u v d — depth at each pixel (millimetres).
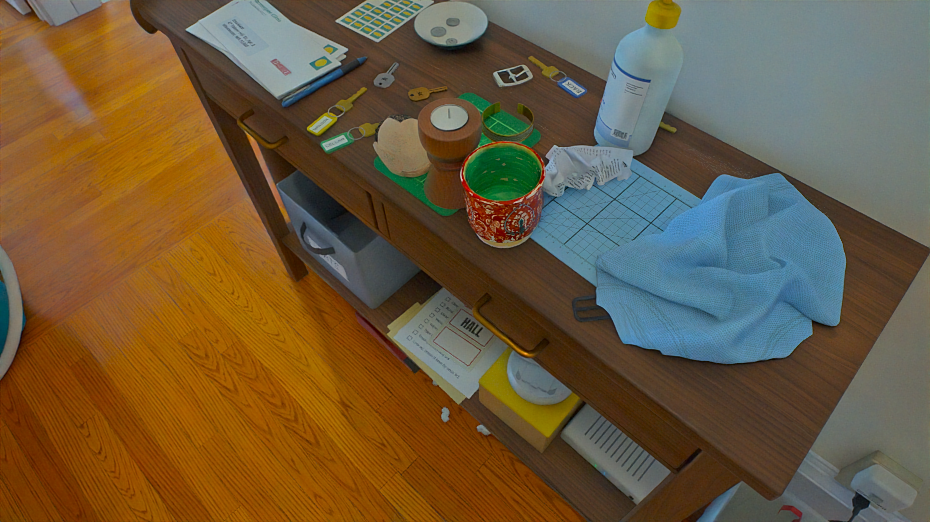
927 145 583
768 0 605
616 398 623
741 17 635
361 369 1416
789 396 523
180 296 1554
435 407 1355
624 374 540
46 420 1367
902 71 558
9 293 1455
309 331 1481
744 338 541
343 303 1525
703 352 525
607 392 630
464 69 805
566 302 586
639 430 632
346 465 1285
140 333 1493
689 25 685
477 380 1183
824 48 595
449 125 582
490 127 732
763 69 654
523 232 598
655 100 626
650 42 592
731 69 682
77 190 1790
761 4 612
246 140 1166
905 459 876
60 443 1334
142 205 1745
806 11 585
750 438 503
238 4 902
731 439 503
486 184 637
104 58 2173
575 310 577
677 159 694
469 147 587
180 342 1475
